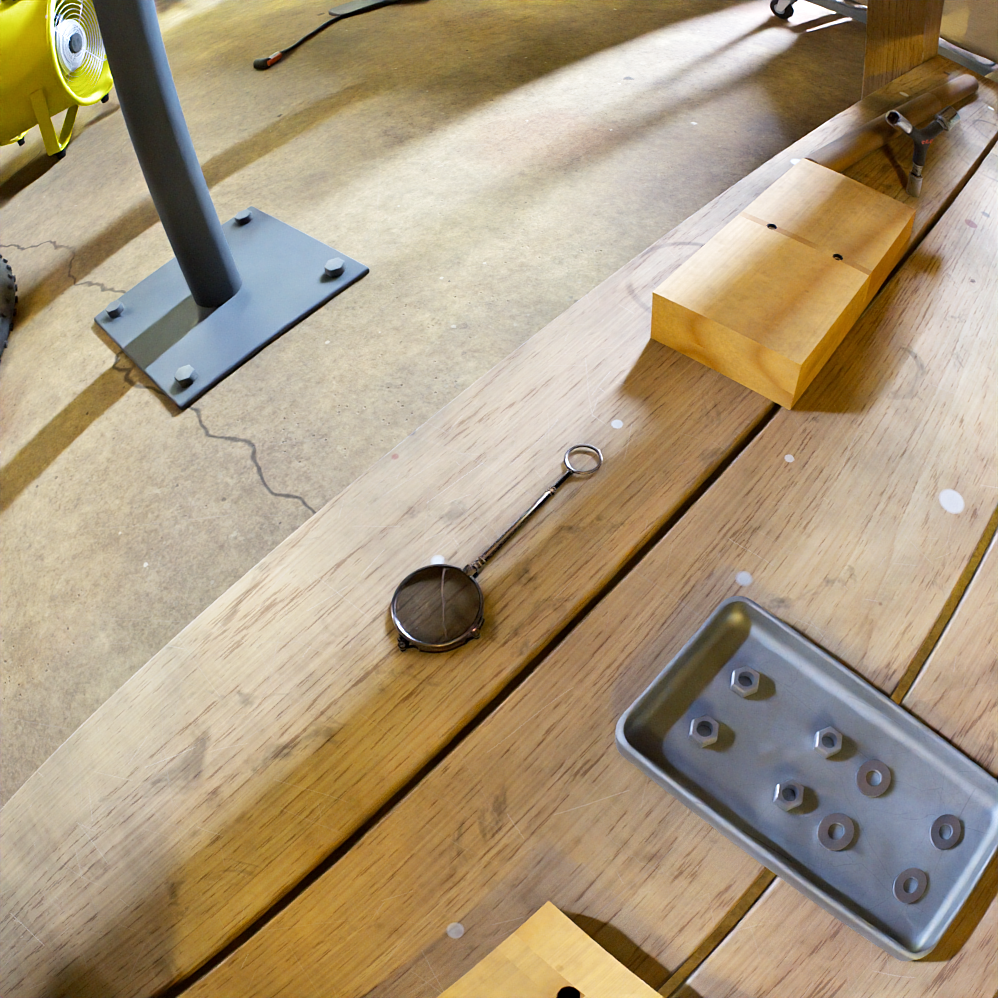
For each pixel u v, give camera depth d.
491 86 1.028
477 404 0.426
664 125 0.921
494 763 0.316
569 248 0.780
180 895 0.290
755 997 0.247
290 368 0.721
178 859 0.299
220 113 1.111
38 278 0.906
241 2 1.638
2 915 0.275
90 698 0.545
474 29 1.192
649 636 0.341
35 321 0.843
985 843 0.260
